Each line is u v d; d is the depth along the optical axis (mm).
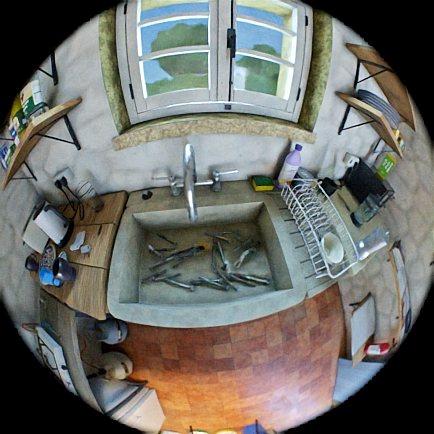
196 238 573
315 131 390
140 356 564
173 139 412
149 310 280
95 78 133
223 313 288
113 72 173
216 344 730
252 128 396
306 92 316
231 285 441
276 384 350
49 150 224
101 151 370
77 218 440
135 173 503
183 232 590
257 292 430
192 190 279
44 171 279
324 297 875
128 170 484
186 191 276
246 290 438
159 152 444
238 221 623
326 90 217
